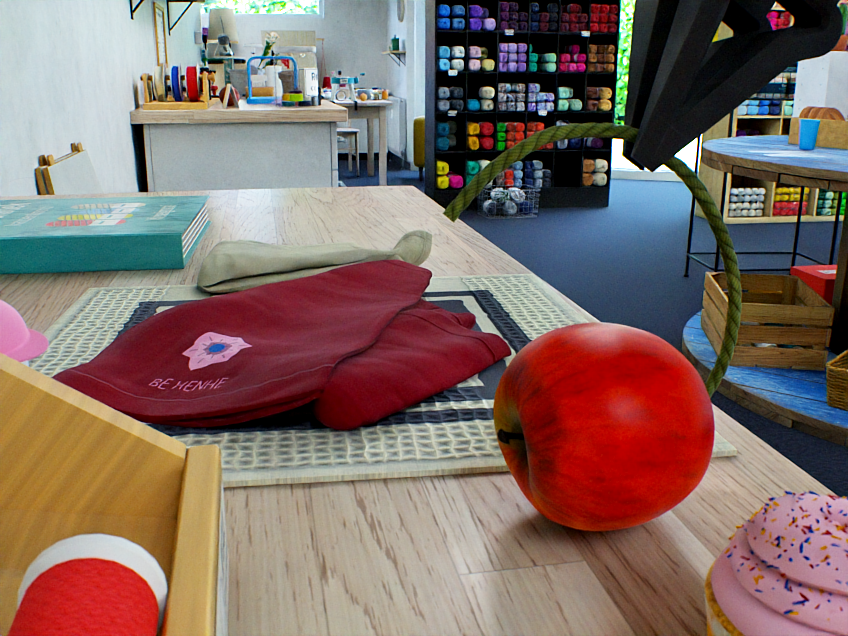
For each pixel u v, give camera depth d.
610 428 0.246
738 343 2.785
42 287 0.602
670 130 0.290
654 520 0.290
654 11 0.299
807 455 2.266
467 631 0.232
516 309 0.539
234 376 0.382
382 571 0.260
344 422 0.347
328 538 0.279
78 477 0.236
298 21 9.692
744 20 0.313
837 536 0.176
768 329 2.745
